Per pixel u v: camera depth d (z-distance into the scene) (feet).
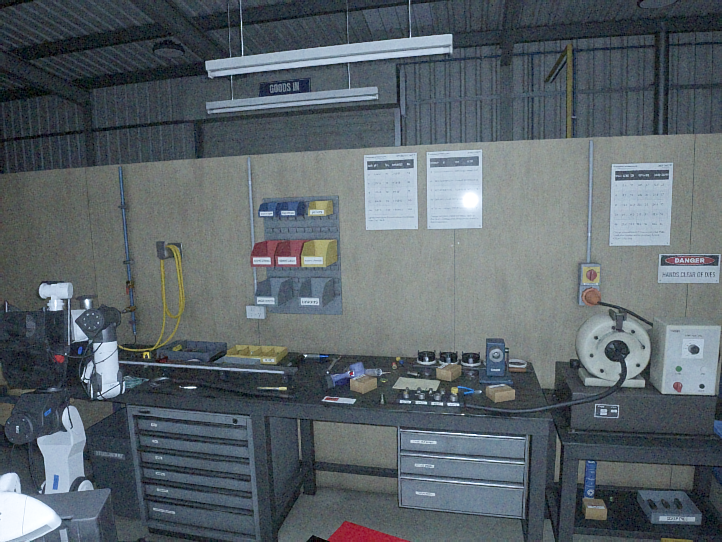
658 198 7.778
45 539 2.609
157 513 8.368
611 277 8.134
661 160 7.702
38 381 5.686
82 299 8.620
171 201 9.843
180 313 9.821
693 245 7.764
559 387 7.783
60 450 6.130
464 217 8.545
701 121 17.649
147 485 8.326
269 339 9.766
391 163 8.705
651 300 8.034
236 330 9.910
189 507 8.075
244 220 9.529
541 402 6.831
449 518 8.796
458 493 6.873
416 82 19.794
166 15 15.503
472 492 6.823
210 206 9.656
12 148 24.929
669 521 7.276
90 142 23.345
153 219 9.998
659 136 7.658
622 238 7.993
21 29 18.065
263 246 9.284
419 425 6.760
